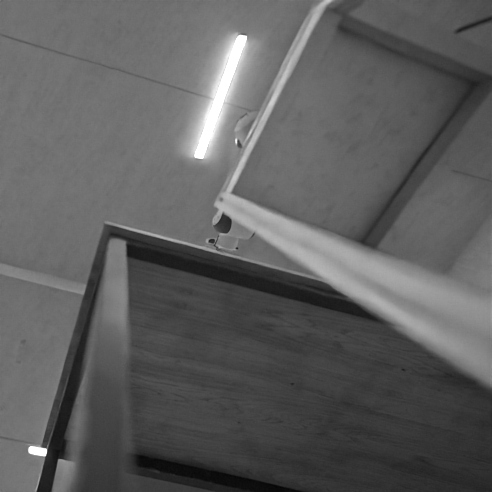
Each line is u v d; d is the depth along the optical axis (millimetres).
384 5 504
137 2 2597
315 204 645
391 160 616
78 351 777
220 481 934
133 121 2898
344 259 281
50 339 3671
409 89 576
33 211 3178
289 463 950
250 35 2670
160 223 3211
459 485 968
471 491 975
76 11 2620
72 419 901
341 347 816
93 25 2651
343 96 580
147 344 816
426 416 885
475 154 2978
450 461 937
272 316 787
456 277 3271
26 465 4338
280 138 604
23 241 3282
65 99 2840
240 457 944
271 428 907
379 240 634
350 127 597
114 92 2819
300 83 539
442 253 3297
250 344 815
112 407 241
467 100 574
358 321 791
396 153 612
